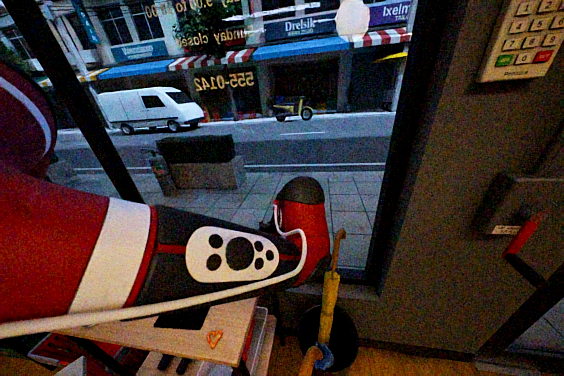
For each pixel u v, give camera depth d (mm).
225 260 168
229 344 457
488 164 484
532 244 578
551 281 635
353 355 729
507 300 711
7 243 87
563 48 360
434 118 452
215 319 511
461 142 469
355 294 871
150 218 144
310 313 842
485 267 650
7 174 104
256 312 1062
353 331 753
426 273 708
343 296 867
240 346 452
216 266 158
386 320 901
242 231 205
